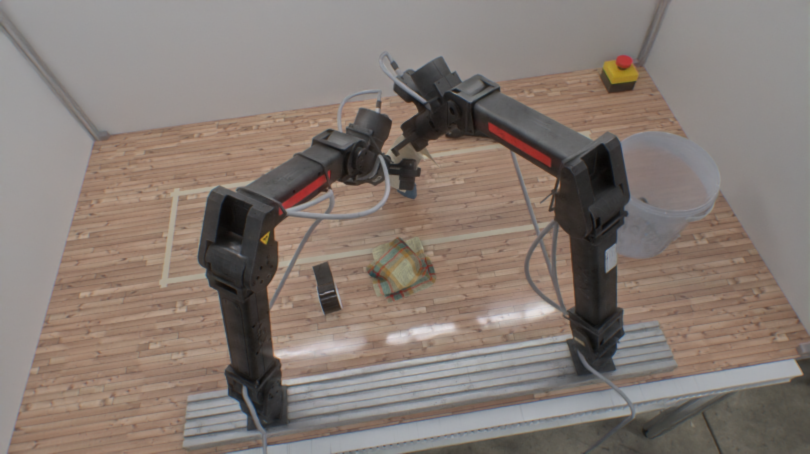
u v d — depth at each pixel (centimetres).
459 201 118.2
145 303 107.1
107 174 127.7
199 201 121.6
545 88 137.9
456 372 93.0
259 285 65.4
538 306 102.7
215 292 107.8
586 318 81.8
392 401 90.6
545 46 132.6
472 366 93.5
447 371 93.2
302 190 70.2
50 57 114.7
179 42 116.3
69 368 99.9
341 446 90.0
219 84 127.4
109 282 110.3
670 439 163.0
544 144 66.4
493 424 90.9
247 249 62.3
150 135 134.7
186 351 100.8
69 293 109.2
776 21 93.7
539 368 92.7
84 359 100.8
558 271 106.9
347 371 94.0
